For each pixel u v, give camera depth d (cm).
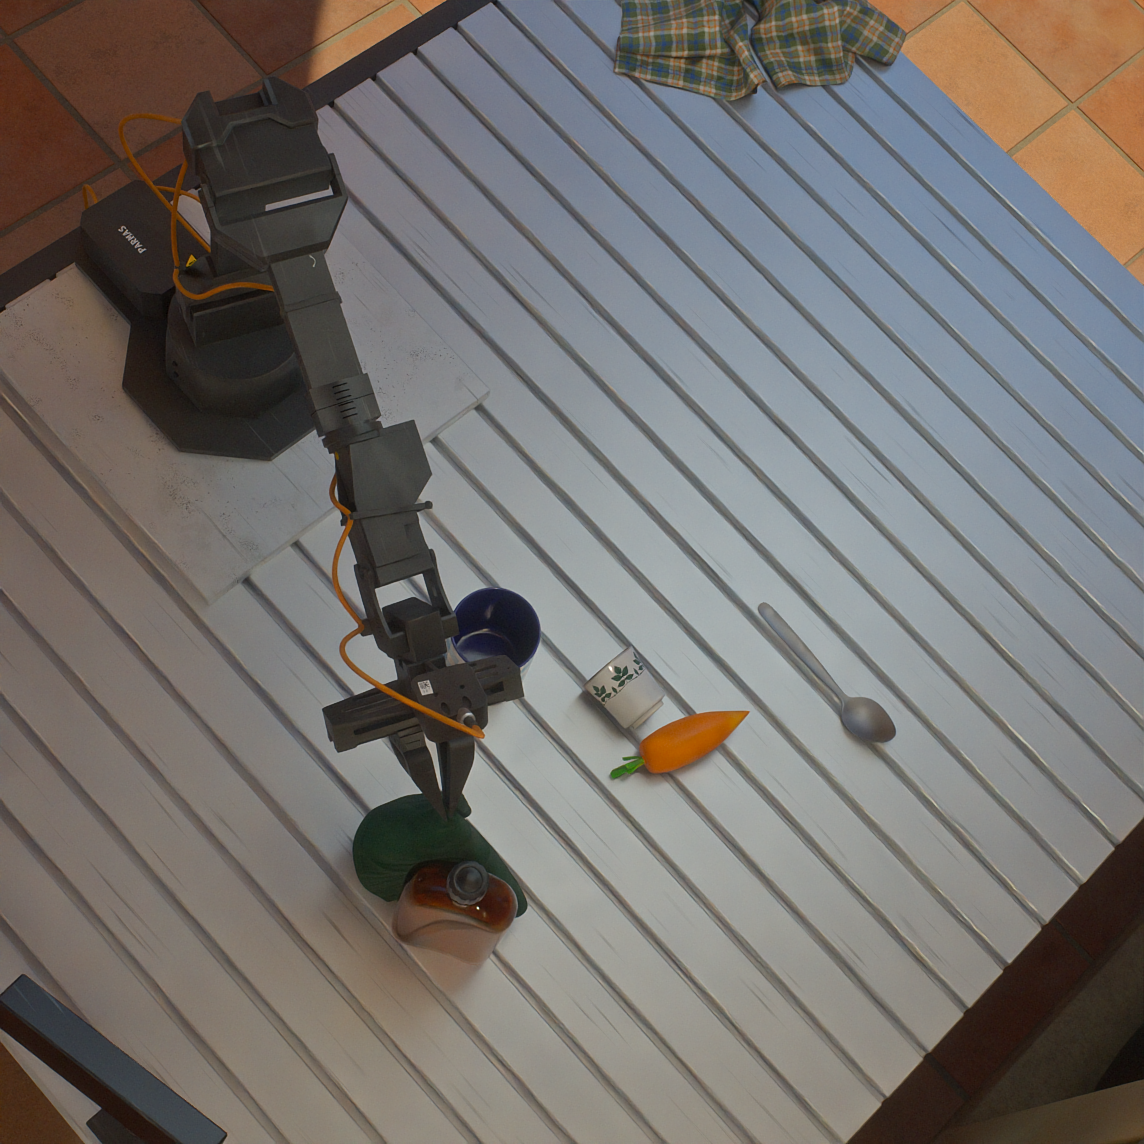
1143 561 186.4
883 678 176.0
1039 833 172.2
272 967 152.8
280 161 130.5
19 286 172.3
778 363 186.4
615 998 159.0
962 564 181.8
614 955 159.2
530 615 160.4
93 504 166.4
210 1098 147.8
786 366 187.9
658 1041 158.3
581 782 164.7
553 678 168.0
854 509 181.6
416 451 132.4
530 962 157.5
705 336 185.8
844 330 189.7
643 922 161.1
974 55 314.7
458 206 185.6
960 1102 243.1
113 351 169.8
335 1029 151.9
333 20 289.5
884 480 183.7
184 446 166.7
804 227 193.7
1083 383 193.4
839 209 195.6
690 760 164.7
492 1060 154.8
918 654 176.9
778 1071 158.5
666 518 176.8
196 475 166.8
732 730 166.5
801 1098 158.4
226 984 151.5
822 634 175.5
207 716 159.9
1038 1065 239.0
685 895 162.7
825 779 171.1
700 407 182.5
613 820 163.9
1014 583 182.2
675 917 161.7
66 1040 113.3
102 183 269.5
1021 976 251.8
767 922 163.3
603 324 183.8
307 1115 148.8
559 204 188.3
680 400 182.3
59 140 270.8
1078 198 307.4
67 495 165.0
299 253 130.9
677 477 178.8
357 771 160.8
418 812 143.1
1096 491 188.5
